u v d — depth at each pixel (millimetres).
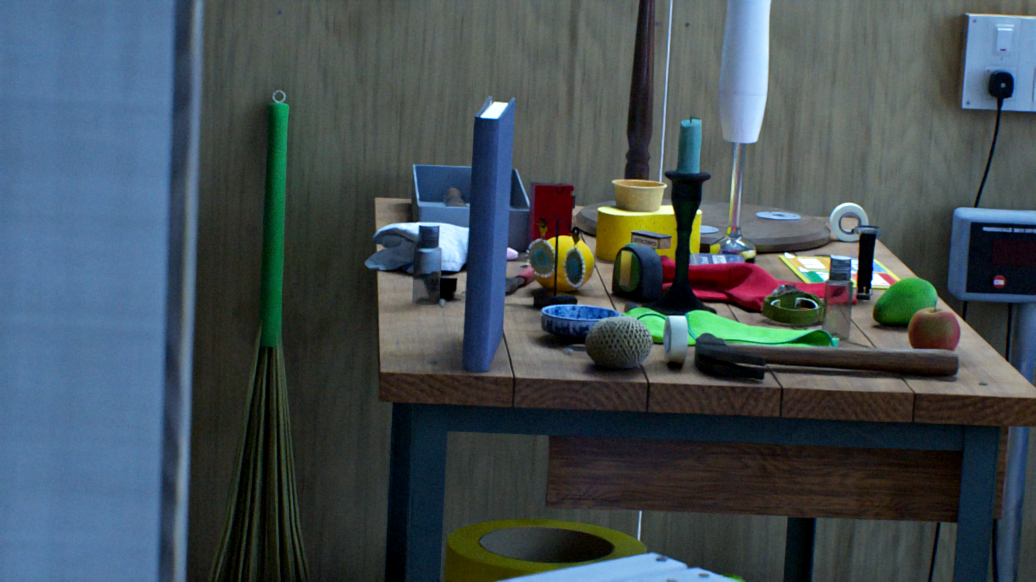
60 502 1316
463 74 4563
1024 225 4541
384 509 4687
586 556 4440
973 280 4553
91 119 1284
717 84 4585
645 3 4346
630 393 3264
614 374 3294
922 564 4747
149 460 1315
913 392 3291
